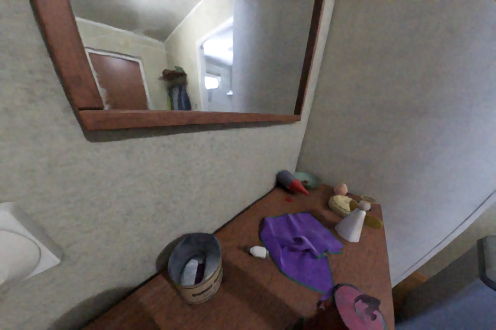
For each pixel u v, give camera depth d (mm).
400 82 355
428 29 288
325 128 537
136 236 194
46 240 117
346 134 491
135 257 204
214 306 197
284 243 300
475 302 377
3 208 90
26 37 79
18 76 83
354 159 496
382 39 352
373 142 441
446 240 369
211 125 226
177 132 188
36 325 132
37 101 94
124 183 160
